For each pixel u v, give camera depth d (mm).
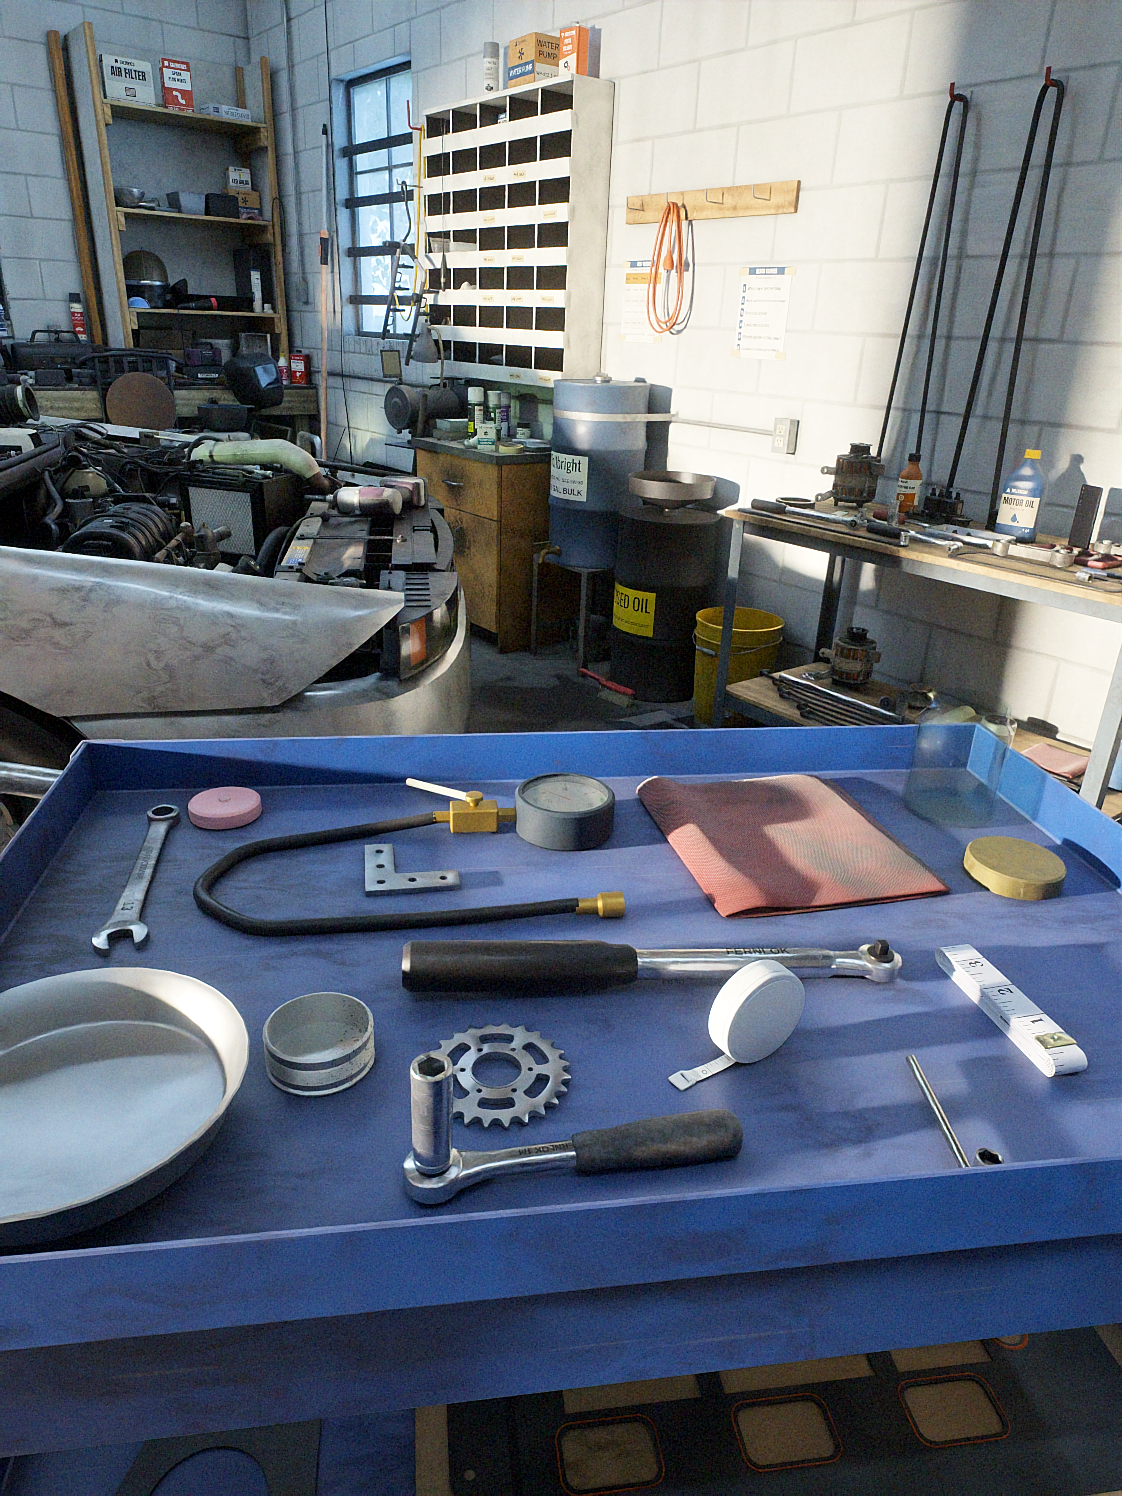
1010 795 784
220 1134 438
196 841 678
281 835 690
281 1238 344
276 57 5445
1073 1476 571
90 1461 562
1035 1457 580
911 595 3065
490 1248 361
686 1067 489
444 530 2641
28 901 602
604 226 3731
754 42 3072
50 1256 333
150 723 1742
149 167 5557
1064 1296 451
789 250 3138
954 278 2740
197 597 1714
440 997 532
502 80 4028
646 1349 424
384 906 612
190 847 670
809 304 3124
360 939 579
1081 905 645
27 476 2617
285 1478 557
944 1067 497
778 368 3270
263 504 2995
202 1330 380
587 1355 420
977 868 663
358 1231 348
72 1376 380
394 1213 403
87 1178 397
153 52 5386
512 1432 582
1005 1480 568
